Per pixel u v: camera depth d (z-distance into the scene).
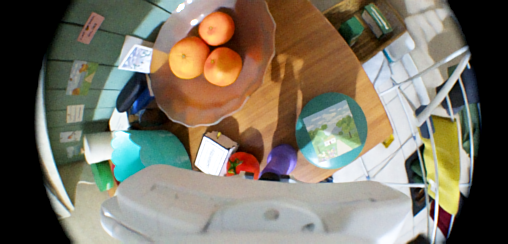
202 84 0.318
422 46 0.543
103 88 0.323
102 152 0.389
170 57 0.240
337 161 0.177
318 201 0.089
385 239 0.051
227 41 0.271
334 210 0.080
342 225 0.055
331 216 0.067
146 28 0.283
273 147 0.286
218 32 0.240
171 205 0.068
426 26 0.404
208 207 0.079
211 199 0.089
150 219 0.057
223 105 0.307
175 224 0.057
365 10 0.458
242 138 0.301
